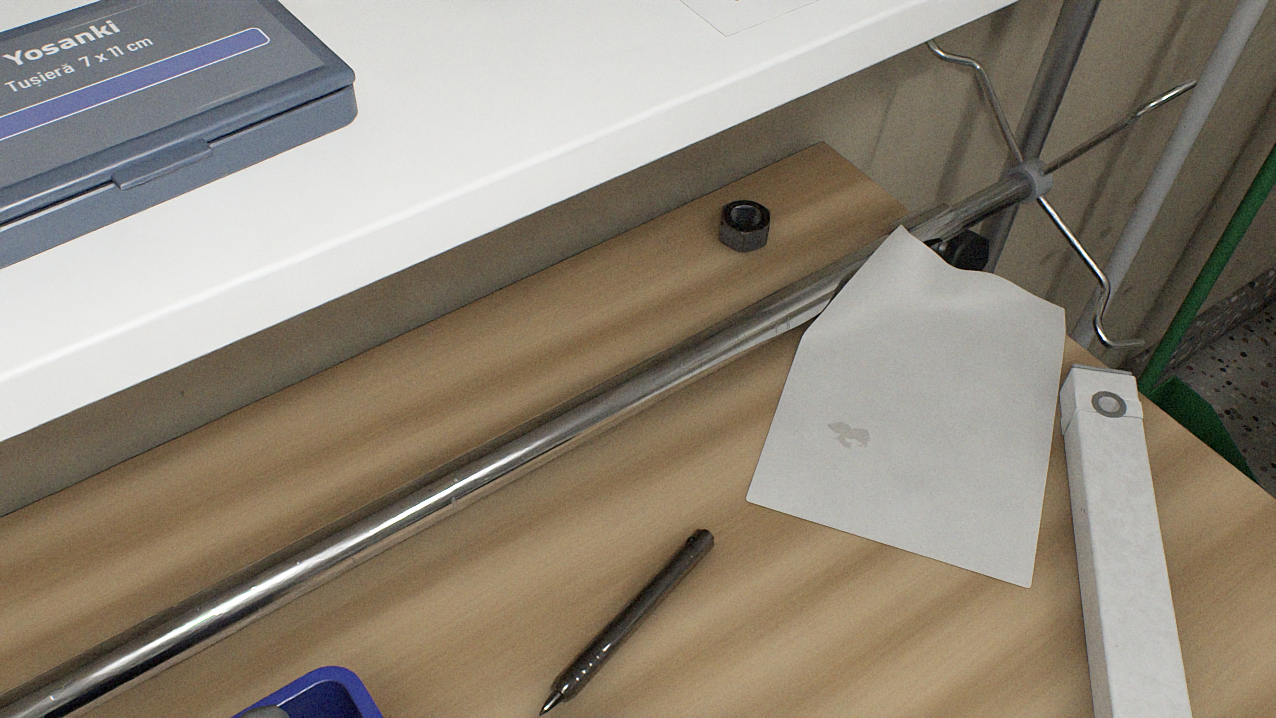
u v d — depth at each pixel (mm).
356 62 341
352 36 349
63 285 277
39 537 574
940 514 606
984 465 628
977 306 705
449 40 350
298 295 295
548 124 326
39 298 274
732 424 640
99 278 279
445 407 638
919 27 387
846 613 566
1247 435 1763
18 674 528
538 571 574
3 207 269
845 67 376
